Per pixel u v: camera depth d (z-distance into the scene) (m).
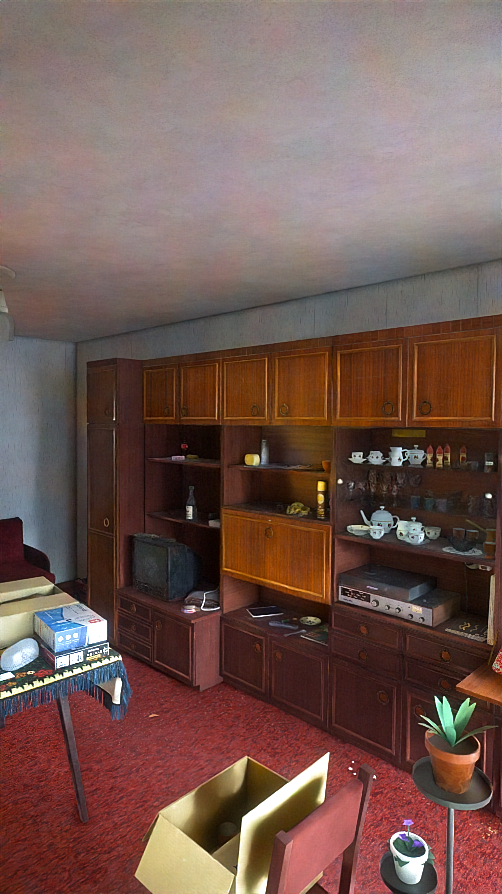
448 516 2.950
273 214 2.186
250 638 3.483
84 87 1.364
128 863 2.186
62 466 5.721
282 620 3.528
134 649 3.984
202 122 1.519
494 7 1.092
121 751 2.928
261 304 3.852
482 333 2.427
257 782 1.735
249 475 3.825
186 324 4.500
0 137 1.608
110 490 4.192
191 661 3.550
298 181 1.886
